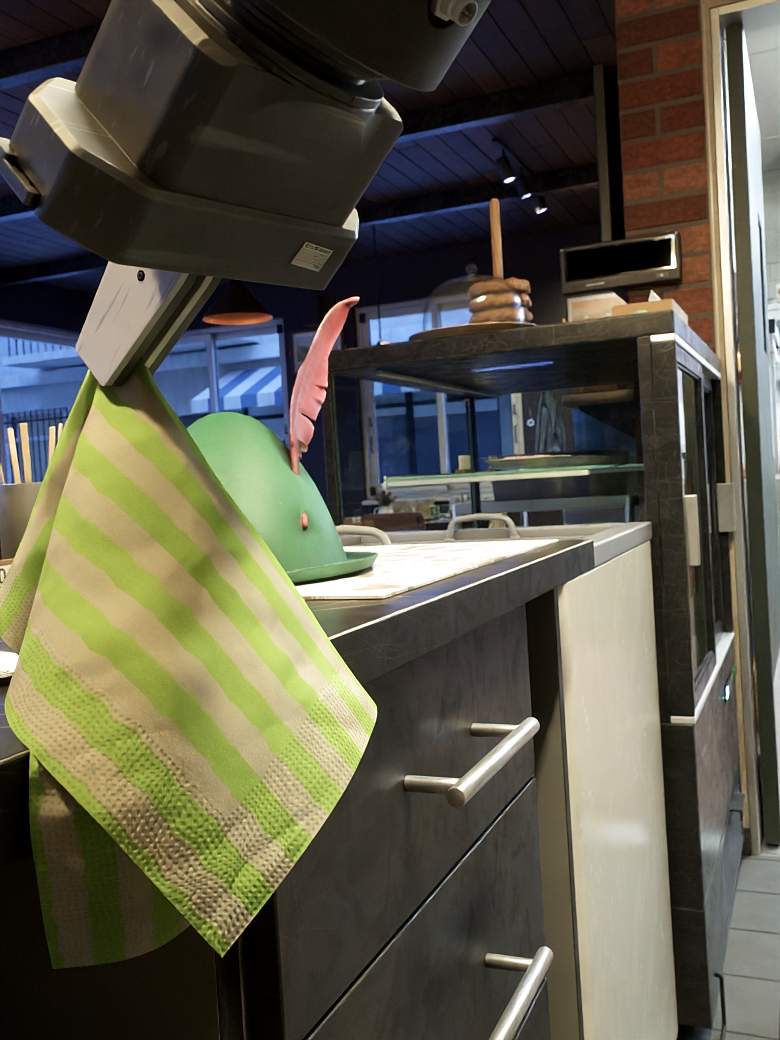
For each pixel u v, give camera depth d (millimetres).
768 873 2436
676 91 2522
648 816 1518
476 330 1903
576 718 1111
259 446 789
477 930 710
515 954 791
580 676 1138
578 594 1148
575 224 6982
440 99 4541
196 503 336
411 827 607
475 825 717
